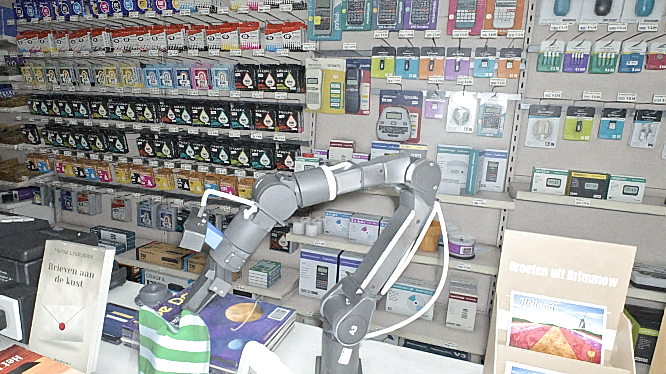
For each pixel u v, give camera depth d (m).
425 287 1.898
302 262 2.075
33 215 2.761
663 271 1.548
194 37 2.067
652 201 1.540
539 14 1.717
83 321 0.649
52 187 2.605
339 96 1.912
